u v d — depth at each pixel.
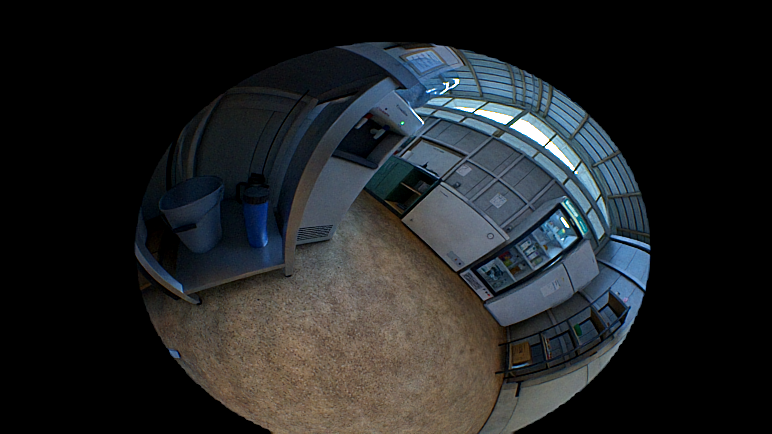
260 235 0.318
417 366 0.438
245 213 0.225
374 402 0.180
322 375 0.233
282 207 0.486
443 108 1.097
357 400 0.172
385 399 0.209
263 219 0.288
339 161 0.347
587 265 0.442
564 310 0.642
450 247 1.493
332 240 0.842
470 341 0.766
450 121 1.241
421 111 1.686
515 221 1.453
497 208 1.562
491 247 1.225
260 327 0.256
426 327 0.704
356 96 0.068
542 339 0.485
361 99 0.074
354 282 0.704
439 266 1.462
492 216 1.644
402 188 1.831
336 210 0.600
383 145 0.423
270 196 0.517
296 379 0.164
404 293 0.850
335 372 0.270
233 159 0.188
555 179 0.767
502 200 1.475
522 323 1.153
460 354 0.611
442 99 1.053
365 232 1.136
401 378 0.346
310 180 0.203
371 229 1.230
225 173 0.209
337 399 0.148
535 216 1.025
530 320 1.070
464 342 0.730
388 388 0.275
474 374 0.463
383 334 0.537
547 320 0.790
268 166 0.381
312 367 0.246
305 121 0.261
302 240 0.623
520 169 1.104
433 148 1.747
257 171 0.356
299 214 0.266
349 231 1.019
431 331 0.694
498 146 1.115
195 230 0.100
